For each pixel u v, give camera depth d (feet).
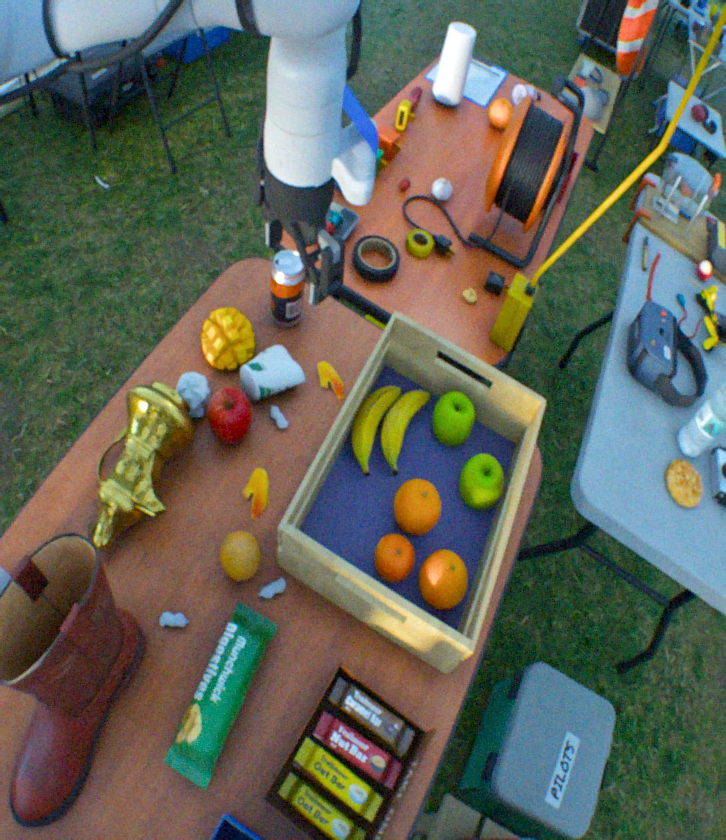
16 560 2.398
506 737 3.775
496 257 4.042
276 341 3.313
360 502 2.835
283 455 2.940
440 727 2.368
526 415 2.983
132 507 2.449
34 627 1.694
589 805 3.510
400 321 3.010
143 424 2.521
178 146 8.047
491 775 3.693
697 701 4.971
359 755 2.130
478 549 2.804
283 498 2.817
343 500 2.825
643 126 11.347
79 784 1.951
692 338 4.020
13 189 7.119
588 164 9.680
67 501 2.600
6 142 7.661
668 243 4.637
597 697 3.940
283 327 3.375
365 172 1.572
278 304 3.211
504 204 3.730
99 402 5.650
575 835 3.398
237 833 2.010
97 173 7.502
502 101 4.876
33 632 1.697
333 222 3.825
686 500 3.158
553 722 3.805
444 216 4.184
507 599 5.289
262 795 2.113
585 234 8.580
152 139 8.072
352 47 1.331
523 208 3.749
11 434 5.230
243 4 1.097
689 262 4.559
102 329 6.088
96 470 2.712
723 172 11.215
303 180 1.577
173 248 6.937
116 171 7.575
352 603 2.459
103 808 1.957
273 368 3.025
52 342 5.925
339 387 3.197
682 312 4.160
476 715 4.690
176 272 6.735
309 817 2.036
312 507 2.779
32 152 7.592
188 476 2.788
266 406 3.074
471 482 2.785
